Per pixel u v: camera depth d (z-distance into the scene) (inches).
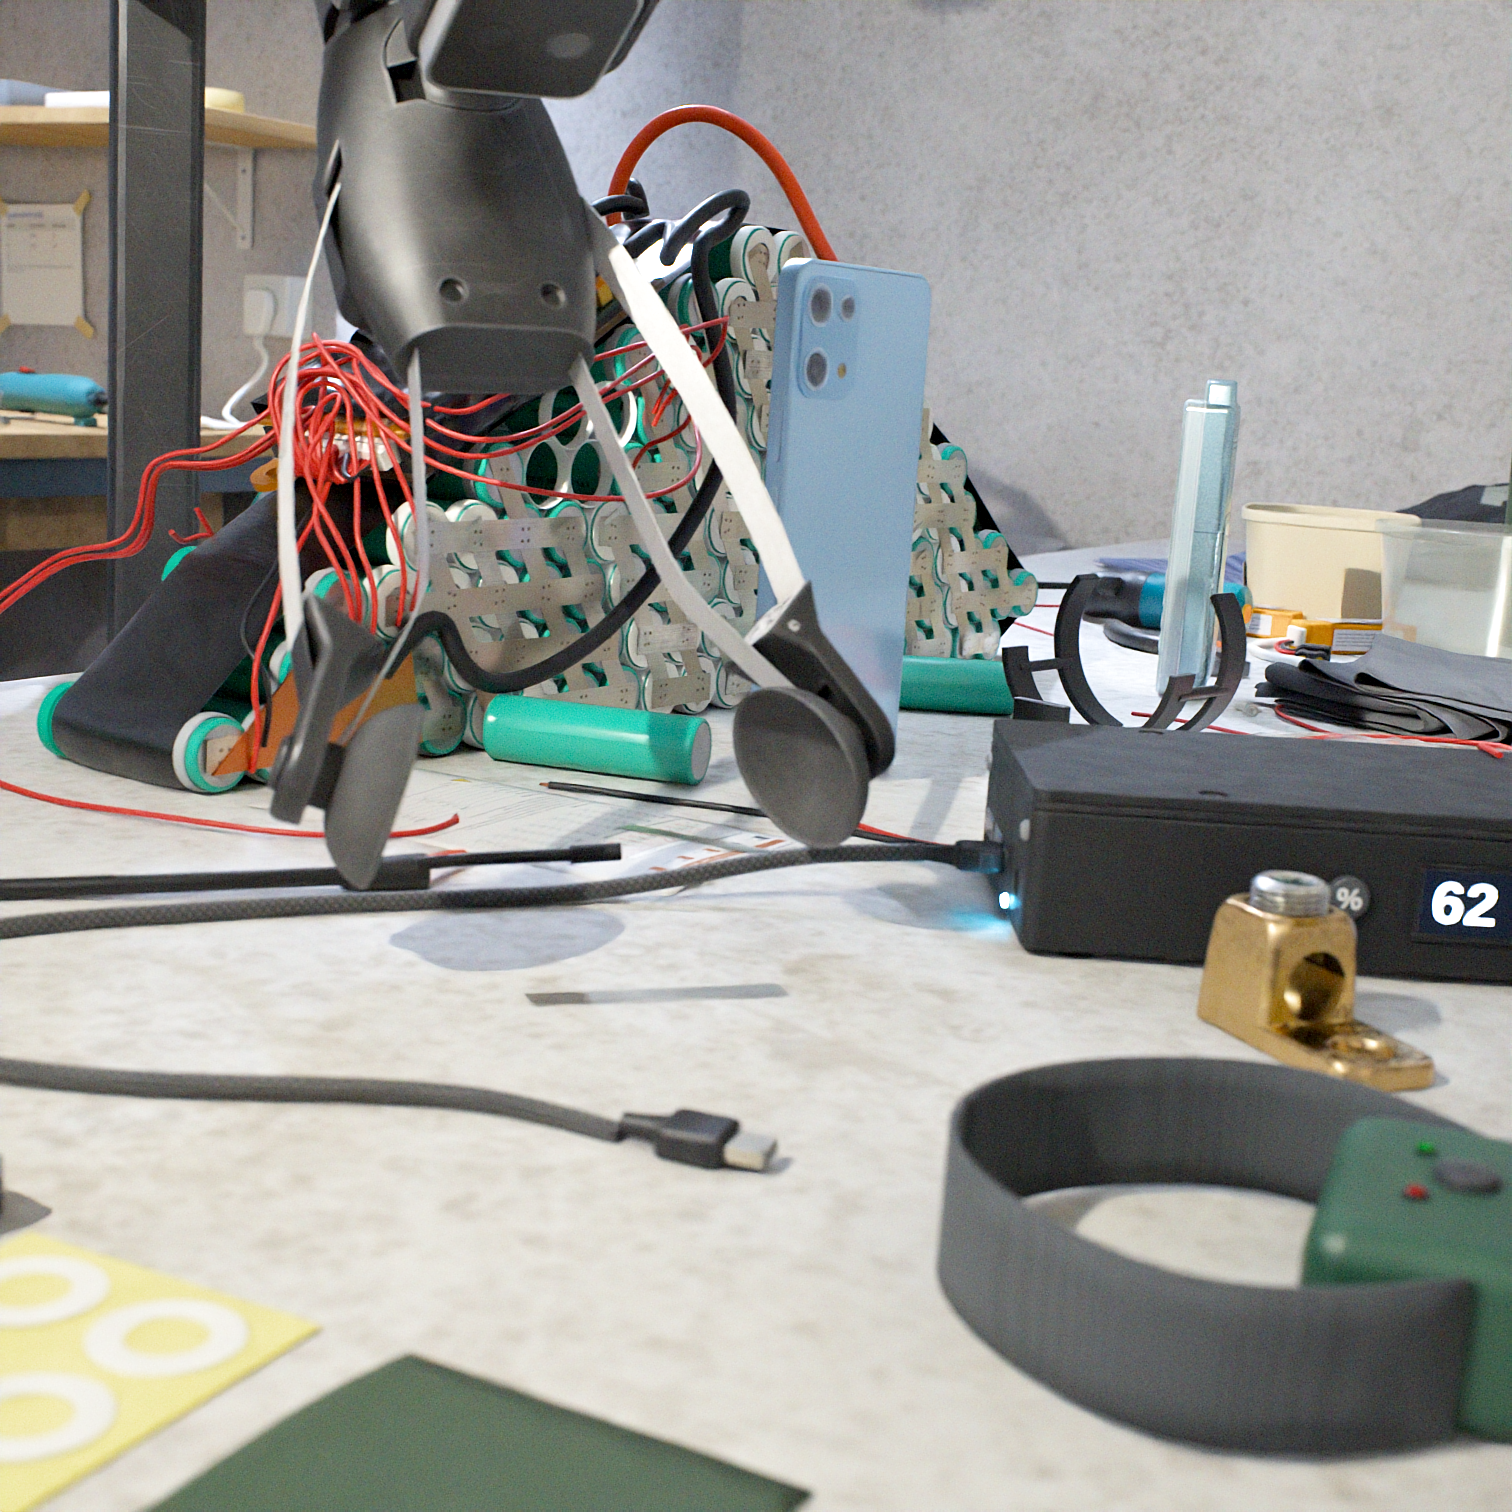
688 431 28.67
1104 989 17.64
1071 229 75.94
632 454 27.74
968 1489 9.56
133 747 22.75
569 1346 10.68
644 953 17.81
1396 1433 10.04
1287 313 72.38
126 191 33.53
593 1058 15.07
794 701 18.26
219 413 98.40
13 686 28.59
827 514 24.44
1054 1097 12.82
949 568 35.40
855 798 18.22
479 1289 11.26
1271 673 34.15
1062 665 30.25
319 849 20.66
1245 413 73.60
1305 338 72.18
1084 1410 10.37
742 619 30.48
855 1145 13.71
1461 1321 10.05
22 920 17.04
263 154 94.91
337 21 20.54
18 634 107.56
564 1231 12.07
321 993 16.14
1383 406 71.15
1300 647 40.19
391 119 19.26
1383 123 69.92
